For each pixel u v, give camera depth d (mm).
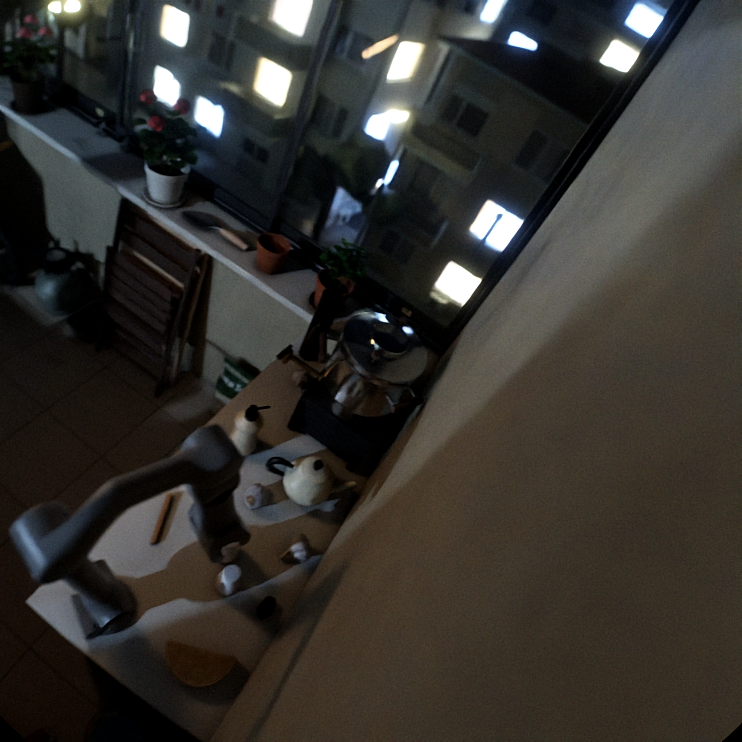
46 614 746
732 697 74
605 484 177
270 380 1308
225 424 1161
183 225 1471
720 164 254
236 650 840
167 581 874
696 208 254
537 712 126
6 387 1775
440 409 759
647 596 119
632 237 345
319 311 1273
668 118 465
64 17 1452
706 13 594
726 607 93
